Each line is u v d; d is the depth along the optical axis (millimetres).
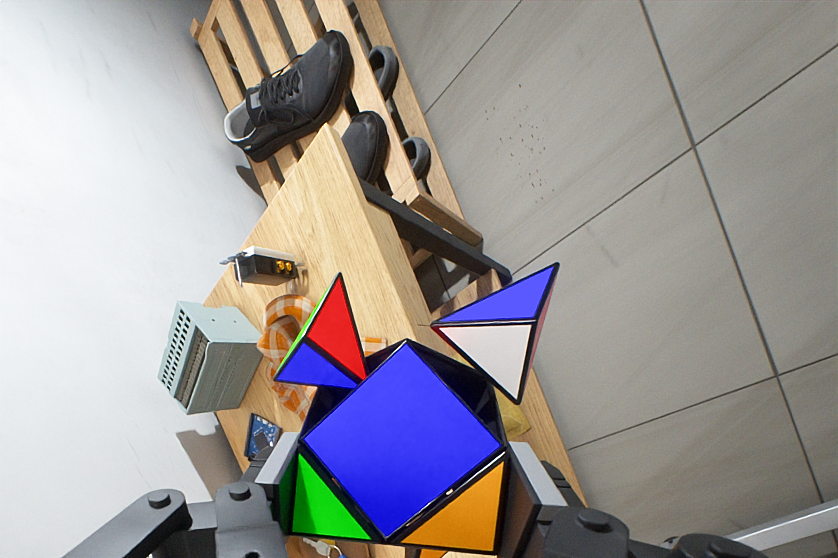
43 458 454
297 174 410
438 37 874
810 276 665
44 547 432
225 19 801
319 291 437
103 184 610
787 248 671
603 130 762
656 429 853
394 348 108
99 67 667
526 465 95
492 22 812
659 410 840
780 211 663
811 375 697
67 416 484
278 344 449
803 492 748
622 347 845
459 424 100
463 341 109
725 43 645
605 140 764
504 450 99
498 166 880
